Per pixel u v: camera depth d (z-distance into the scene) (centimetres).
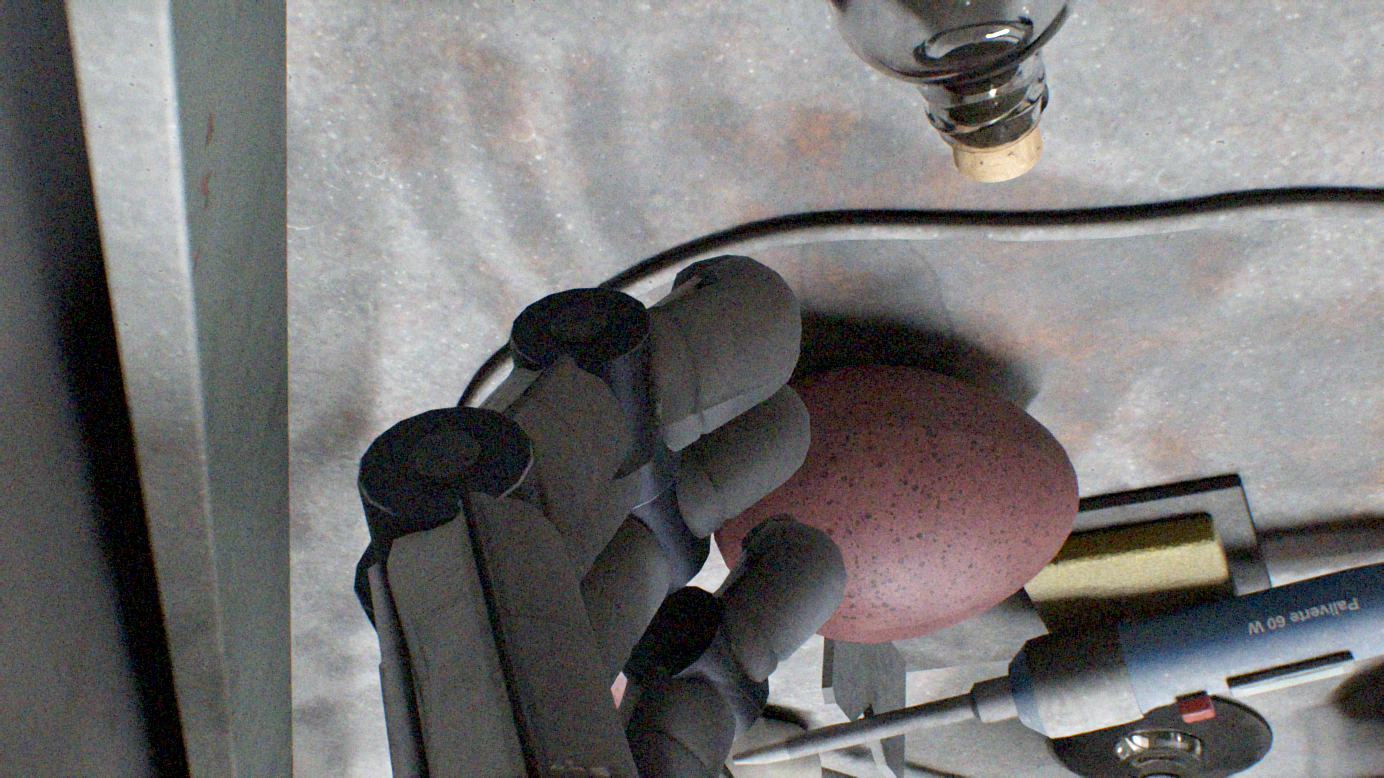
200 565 31.3
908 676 44.9
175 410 26.6
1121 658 36.3
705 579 41.5
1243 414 33.1
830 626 30.7
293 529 41.7
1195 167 27.4
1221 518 35.8
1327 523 36.2
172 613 33.2
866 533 29.2
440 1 26.2
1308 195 27.4
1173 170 27.5
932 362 32.8
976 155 24.2
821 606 17.9
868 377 30.8
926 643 42.3
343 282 32.7
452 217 30.6
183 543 30.6
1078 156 27.5
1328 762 46.8
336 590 44.3
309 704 51.3
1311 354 31.3
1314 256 28.9
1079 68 25.9
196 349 25.2
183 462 28.0
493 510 10.8
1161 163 27.4
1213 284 29.9
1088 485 36.0
